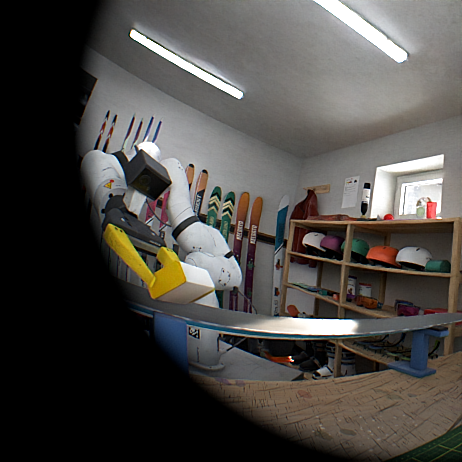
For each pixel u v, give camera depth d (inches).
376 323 20.00
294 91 87.04
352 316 84.67
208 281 10.18
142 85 84.62
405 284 78.71
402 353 58.85
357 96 87.25
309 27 62.38
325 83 82.21
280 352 12.66
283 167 133.95
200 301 18.88
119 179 11.02
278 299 107.06
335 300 72.65
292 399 11.35
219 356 18.82
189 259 20.17
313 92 86.88
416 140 99.45
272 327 12.83
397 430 9.96
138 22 56.12
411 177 107.01
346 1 55.53
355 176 111.79
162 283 7.87
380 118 98.28
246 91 88.73
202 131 105.34
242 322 11.85
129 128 77.47
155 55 70.68
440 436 9.35
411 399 14.60
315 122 104.94
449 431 9.92
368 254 73.82
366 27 59.75
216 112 104.98
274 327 12.95
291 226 98.03
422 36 63.48
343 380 16.56
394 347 67.17
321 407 11.32
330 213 112.69
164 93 93.03
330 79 80.31
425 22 59.70
